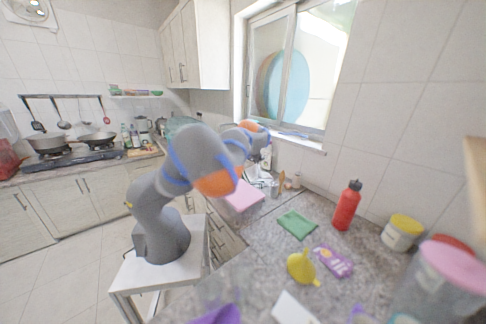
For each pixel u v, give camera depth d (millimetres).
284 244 645
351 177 805
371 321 371
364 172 753
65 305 1094
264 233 692
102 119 1822
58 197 1403
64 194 1421
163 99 2135
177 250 788
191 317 432
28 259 1375
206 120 2043
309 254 608
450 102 513
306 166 1003
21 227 1320
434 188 585
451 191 554
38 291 1164
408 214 661
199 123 2256
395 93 609
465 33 464
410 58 559
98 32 1578
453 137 524
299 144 988
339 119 787
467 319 443
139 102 1982
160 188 509
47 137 1358
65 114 1631
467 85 481
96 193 1568
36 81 1450
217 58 1286
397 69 590
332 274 543
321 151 884
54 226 1449
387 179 690
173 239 749
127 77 1830
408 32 549
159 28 1782
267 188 1012
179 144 386
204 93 1911
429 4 502
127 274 699
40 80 1461
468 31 460
